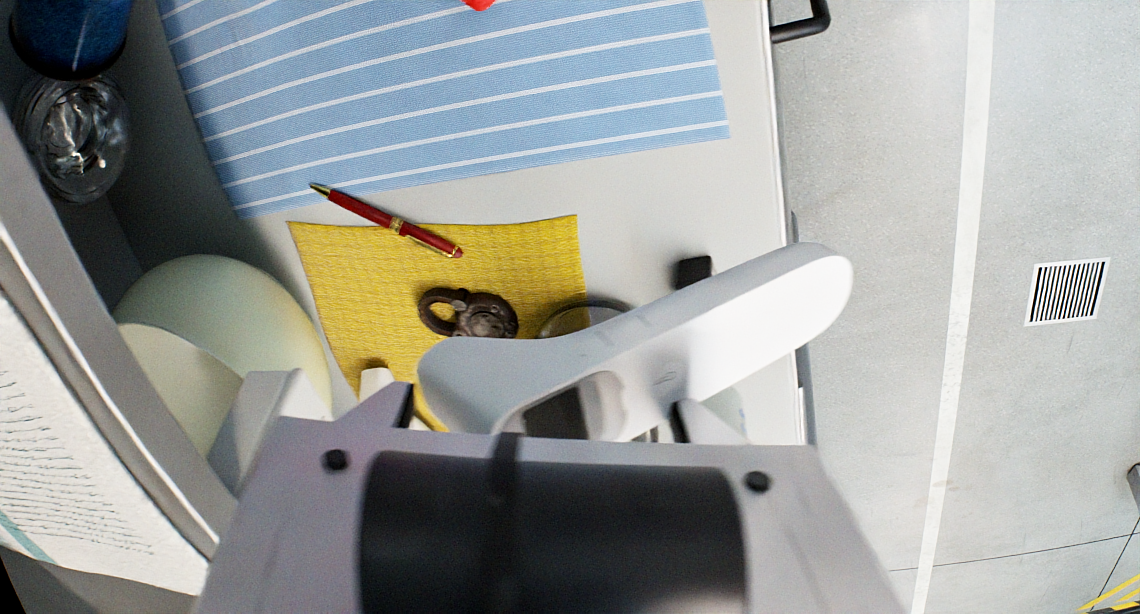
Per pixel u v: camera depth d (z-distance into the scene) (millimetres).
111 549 258
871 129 1581
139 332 537
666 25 478
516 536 118
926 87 1524
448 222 567
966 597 2802
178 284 468
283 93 494
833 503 172
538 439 176
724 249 587
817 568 149
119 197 540
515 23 474
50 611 360
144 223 559
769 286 250
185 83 480
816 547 155
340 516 134
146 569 264
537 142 527
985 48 1471
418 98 503
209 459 293
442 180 543
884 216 1712
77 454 208
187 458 236
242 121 505
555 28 478
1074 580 2786
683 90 506
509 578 112
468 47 483
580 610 119
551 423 220
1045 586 2795
